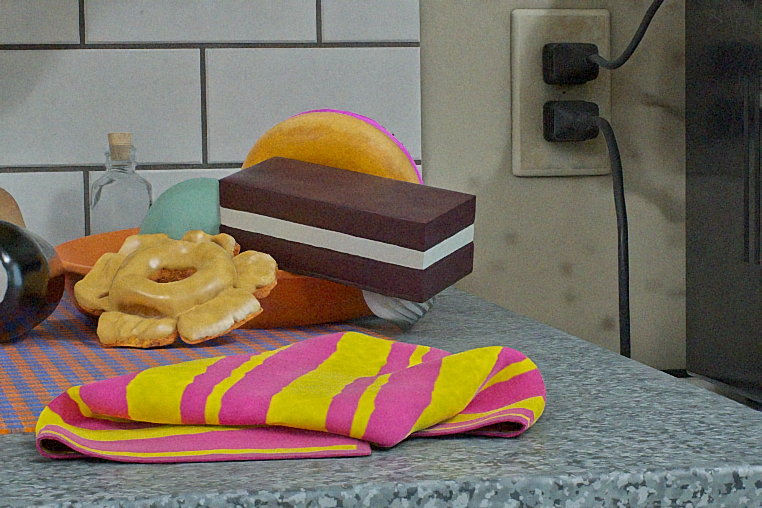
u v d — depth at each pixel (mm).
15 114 1070
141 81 1083
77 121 1077
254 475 491
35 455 527
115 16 1077
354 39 1106
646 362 1167
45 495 468
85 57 1075
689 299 1078
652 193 1159
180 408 539
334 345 622
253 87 1096
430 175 1130
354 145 864
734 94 994
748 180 977
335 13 1102
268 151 878
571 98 1138
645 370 690
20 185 1074
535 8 1135
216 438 530
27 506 458
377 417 524
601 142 1144
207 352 757
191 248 817
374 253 797
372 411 526
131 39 1080
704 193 1047
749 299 981
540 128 1134
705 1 1036
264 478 487
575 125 1094
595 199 1152
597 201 1152
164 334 770
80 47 1076
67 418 555
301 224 815
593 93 1141
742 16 979
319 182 834
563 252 1151
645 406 602
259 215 827
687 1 1066
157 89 1085
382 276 798
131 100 1082
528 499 483
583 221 1152
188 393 541
